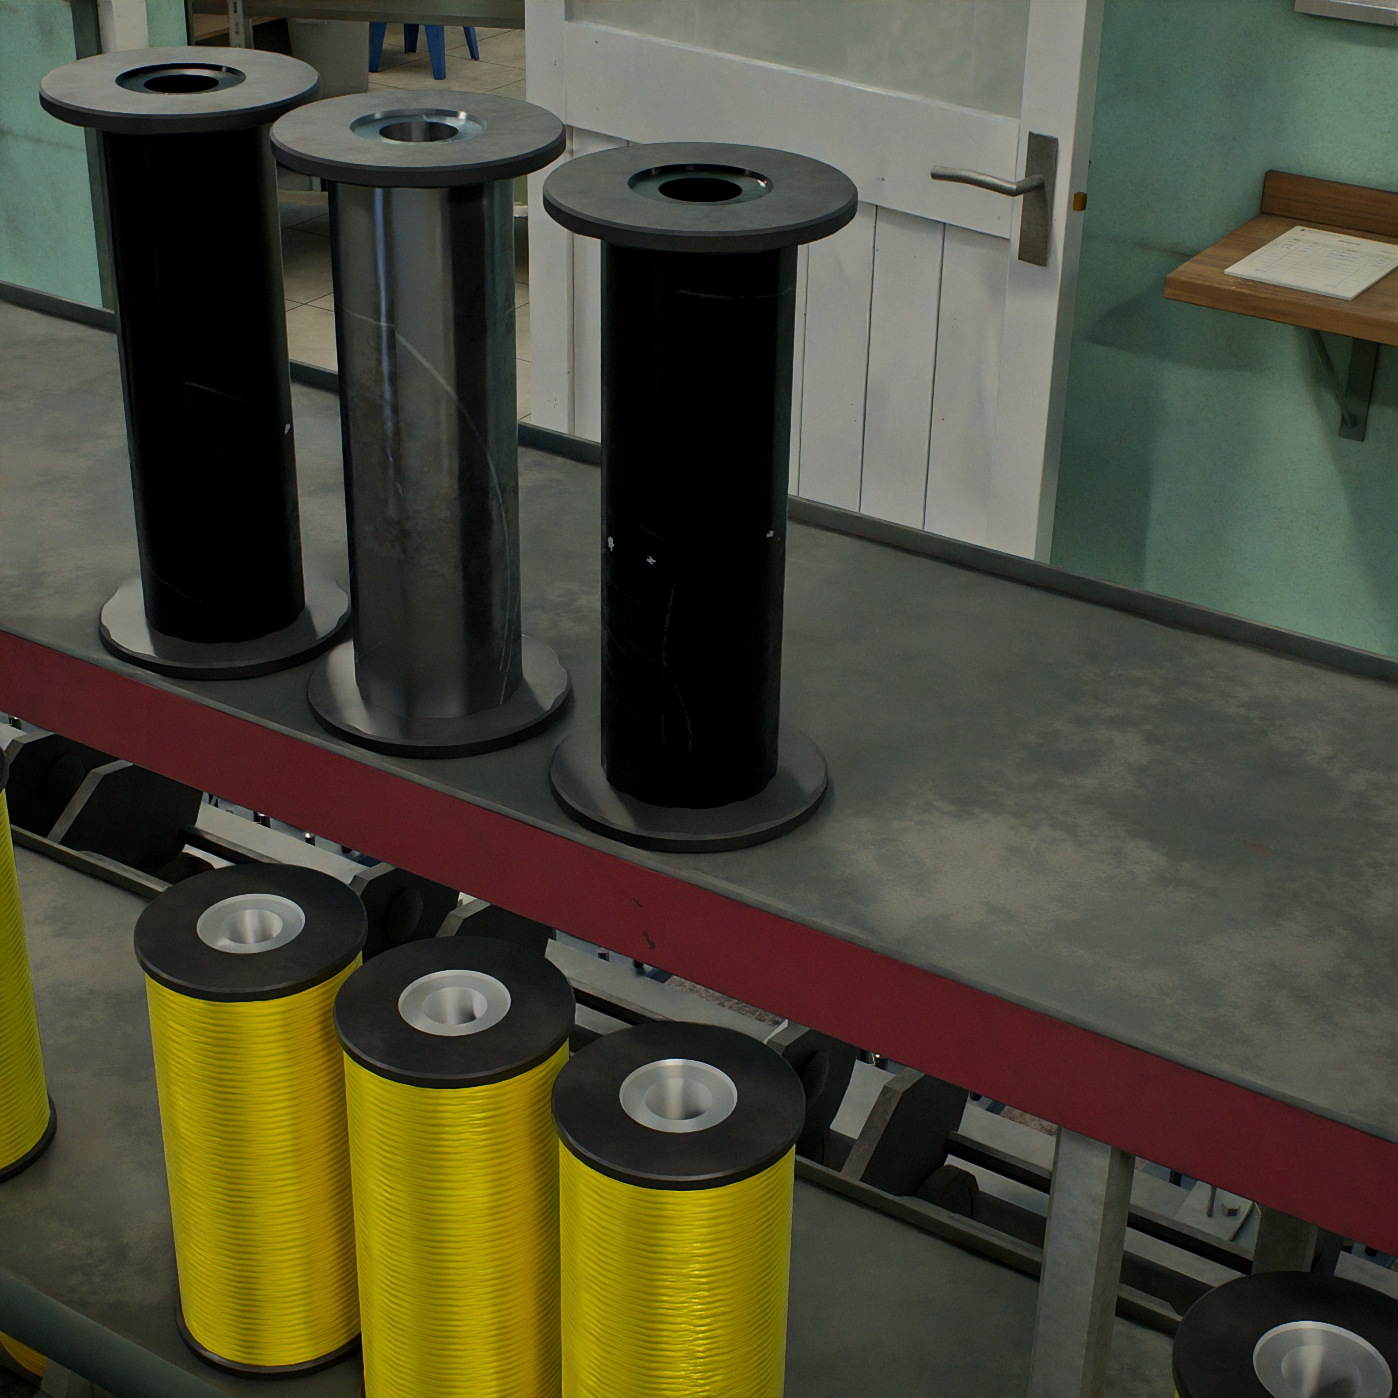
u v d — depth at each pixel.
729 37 3.062
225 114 0.676
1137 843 0.683
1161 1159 0.599
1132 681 0.770
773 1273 0.779
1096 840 0.684
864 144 2.960
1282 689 0.767
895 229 2.990
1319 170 2.838
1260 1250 0.870
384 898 1.298
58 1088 1.056
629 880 0.662
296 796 0.726
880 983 0.627
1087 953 0.634
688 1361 0.775
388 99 0.691
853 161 2.981
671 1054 0.790
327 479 0.900
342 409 0.700
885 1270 0.963
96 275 4.068
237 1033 0.828
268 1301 0.887
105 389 0.976
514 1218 0.817
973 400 3.005
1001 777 0.715
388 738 0.716
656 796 0.683
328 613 0.788
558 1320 0.860
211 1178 0.863
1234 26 2.825
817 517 0.872
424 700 0.725
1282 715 0.752
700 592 0.651
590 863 0.668
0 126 4.051
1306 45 2.787
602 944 0.679
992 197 2.863
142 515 0.757
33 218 4.097
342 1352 0.910
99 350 1.015
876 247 3.020
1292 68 2.807
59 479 0.895
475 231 0.661
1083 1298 0.643
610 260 0.620
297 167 0.644
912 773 0.716
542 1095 0.803
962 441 3.039
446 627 0.713
